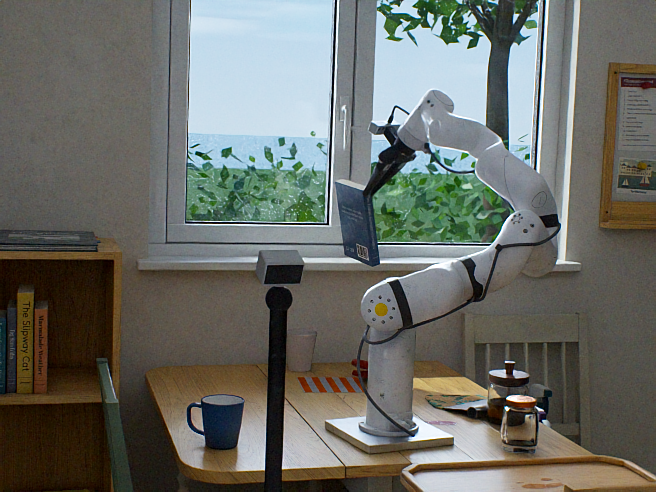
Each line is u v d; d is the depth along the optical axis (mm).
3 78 2683
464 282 2125
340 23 2982
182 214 2929
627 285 3184
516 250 2084
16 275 2710
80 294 2755
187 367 2823
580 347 3091
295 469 2004
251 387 2626
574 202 3112
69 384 2586
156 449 2882
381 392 2186
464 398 2573
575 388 3107
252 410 2410
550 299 3126
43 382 2485
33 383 2555
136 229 2806
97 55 2734
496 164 2234
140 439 2868
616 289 3177
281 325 1086
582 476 2023
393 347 2174
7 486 2761
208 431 2102
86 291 2758
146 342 2844
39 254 2426
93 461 2809
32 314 2470
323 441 2192
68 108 2730
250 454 2081
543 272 2191
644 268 3193
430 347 3048
